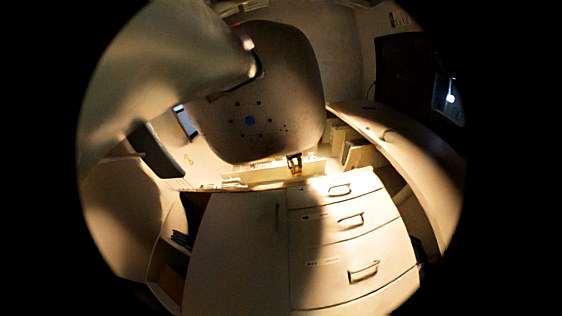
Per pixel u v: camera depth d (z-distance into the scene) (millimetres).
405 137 359
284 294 137
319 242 251
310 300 105
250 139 333
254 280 185
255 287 165
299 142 339
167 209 480
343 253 195
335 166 1120
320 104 264
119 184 186
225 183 640
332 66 1079
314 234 277
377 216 231
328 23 624
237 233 333
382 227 193
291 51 171
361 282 94
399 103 1134
